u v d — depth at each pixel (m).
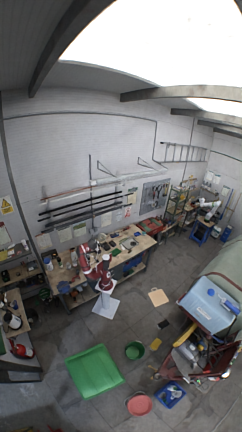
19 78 0.698
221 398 0.860
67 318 2.187
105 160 1.957
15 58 0.410
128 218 2.905
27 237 1.831
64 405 0.988
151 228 2.998
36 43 0.334
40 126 1.261
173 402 0.992
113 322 2.188
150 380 1.363
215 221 4.274
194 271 3.087
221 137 3.189
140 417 0.879
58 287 1.662
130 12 0.204
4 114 0.977
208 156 3.724
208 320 1.185
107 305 2.287
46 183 1.646
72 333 1.975
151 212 3.288
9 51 0.325
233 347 0.869
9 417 0.584
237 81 0.527
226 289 1.273
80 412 0.929
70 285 1.831
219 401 0.829
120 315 2.300
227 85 0.661
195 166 3.507
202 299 1.226
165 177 2.949
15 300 1.467
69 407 0.974
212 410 0.738
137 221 3.138
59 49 0.337
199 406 0.864
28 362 1.199
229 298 1.177
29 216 1.713
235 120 1.327
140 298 2.584
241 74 0.431
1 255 1.564
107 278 1.791
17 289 1.667
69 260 2.188
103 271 1.730
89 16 0.164
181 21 0.207
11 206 1.504
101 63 0.713
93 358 1.156
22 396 0.951
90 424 0.782
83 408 0.988
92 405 1.041
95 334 1.996
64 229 2.144
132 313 2.332
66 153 1.598
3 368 0.710
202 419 0.661
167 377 1.237
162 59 0.572
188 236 4.146
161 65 0.668
